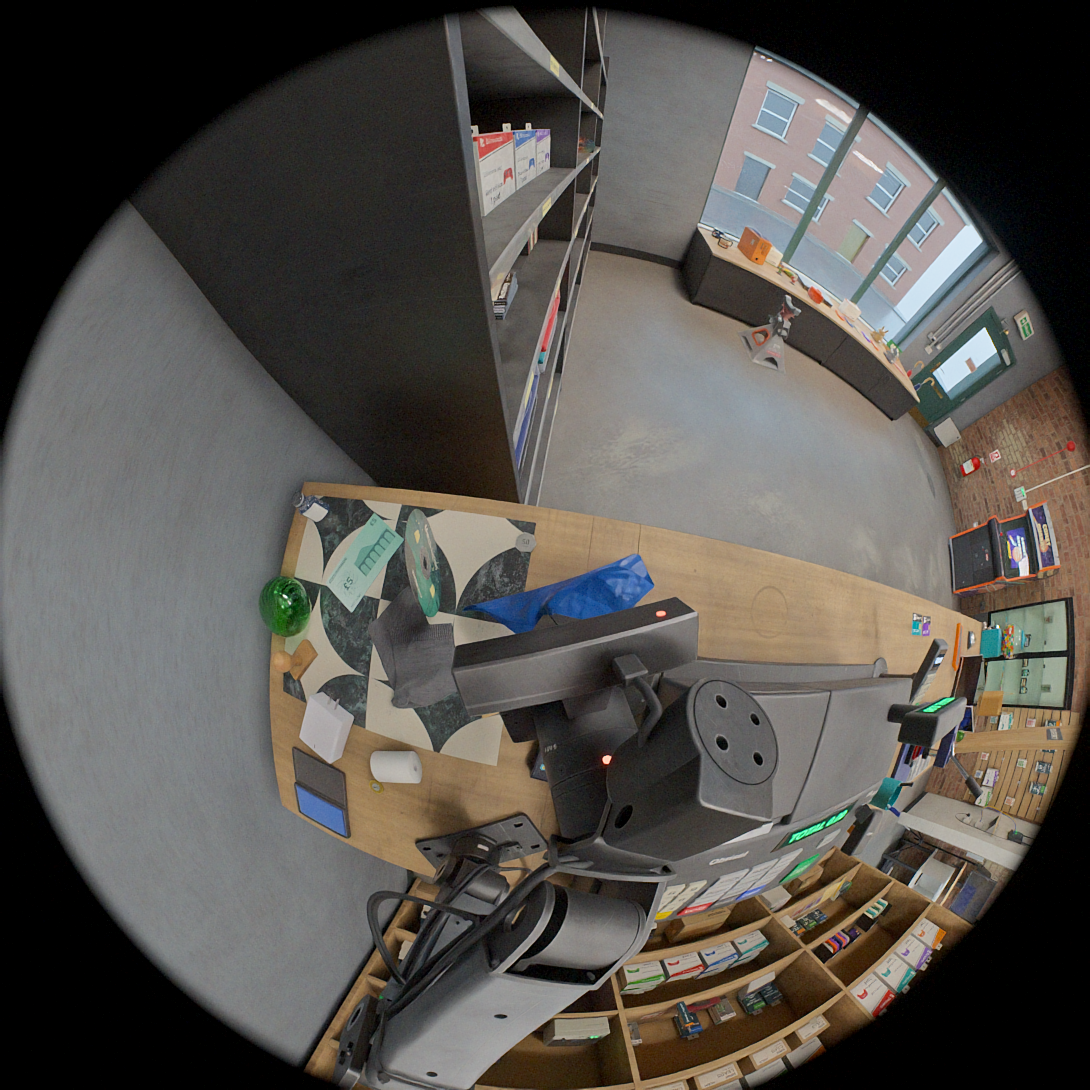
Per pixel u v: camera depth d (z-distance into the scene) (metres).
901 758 0.337
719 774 0.091
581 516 0.452
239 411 0.275
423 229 0.142
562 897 0.099
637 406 1.509
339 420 0.458
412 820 0.374
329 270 0.162
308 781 0.373
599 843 0.110
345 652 0.417
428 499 0.455
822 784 0.196
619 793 0.124
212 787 0.199
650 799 0.104
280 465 0.408
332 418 0.451
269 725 0.404
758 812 0.079
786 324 1.259
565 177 0.321
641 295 1.687
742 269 1.185
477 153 0.129
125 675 0.089
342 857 0.538
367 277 0.186
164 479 0.165
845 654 0.417
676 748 0.107
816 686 0.252
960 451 1.153
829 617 0.428
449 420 0.453
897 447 1.586
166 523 0.183
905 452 1.589
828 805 0.189
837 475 1.483
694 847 0.093
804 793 0.196
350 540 0.444
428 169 0.076
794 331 1.485
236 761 0.286
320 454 0.511
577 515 0.452
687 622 0.165
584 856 0.120
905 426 1.665
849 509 1.447
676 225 1.318
